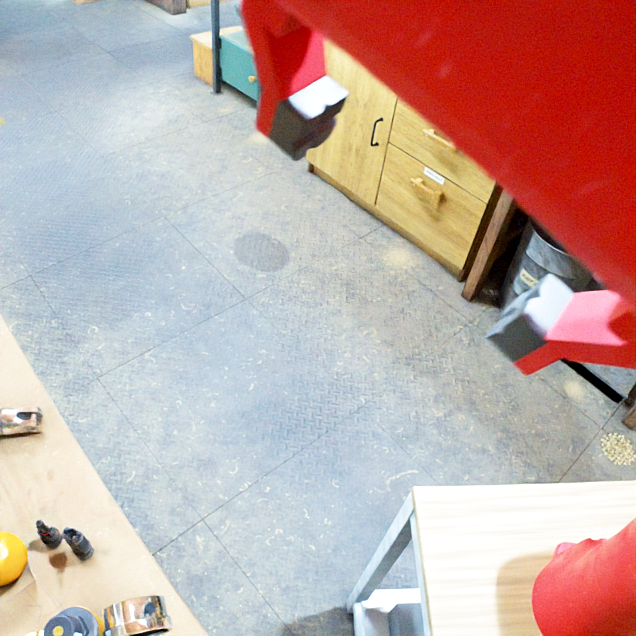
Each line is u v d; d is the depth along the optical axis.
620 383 1.826
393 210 2.239
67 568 0.520
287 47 0.122
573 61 0.070
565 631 0.622
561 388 1.860
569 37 0.068
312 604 1.323
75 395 1.656
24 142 2.576
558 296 0.128
